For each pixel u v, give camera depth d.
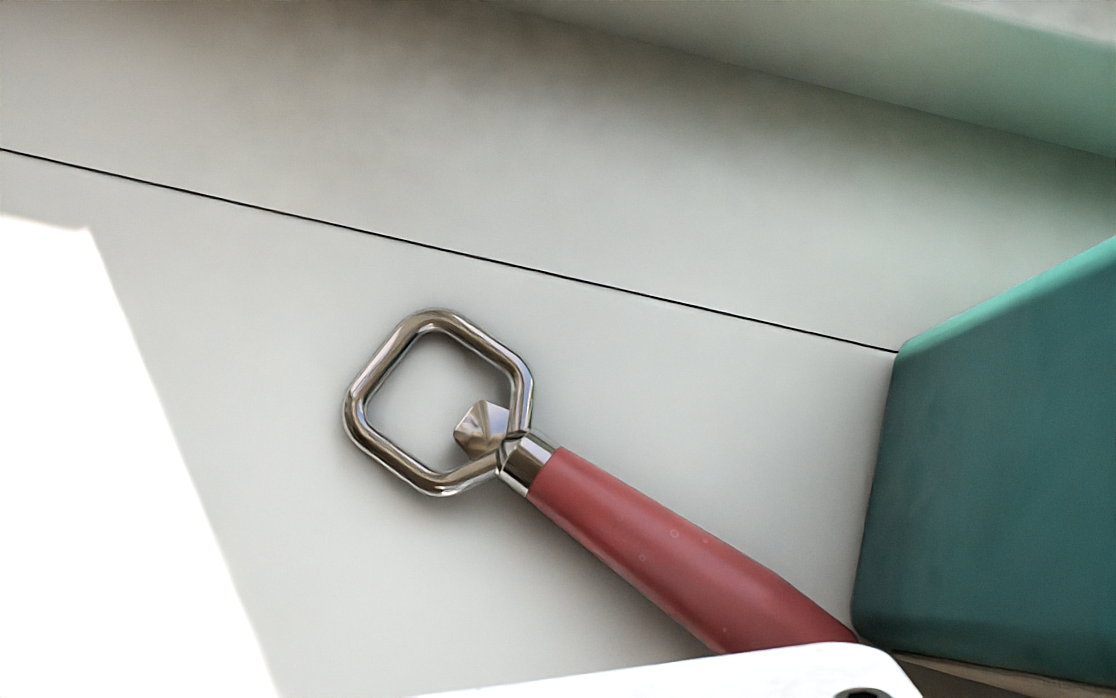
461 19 0.261
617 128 0.258
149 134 0.242
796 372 0.247
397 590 0.222
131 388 0.226
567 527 0.216
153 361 0.228
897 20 0.236
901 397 0.231
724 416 0.242
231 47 0.250
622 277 0.248
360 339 0.235
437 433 0.232
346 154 0.247
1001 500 0.174
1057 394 0.167
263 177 0.243
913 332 0.254
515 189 0.250
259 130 0.246
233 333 0.232
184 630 0.214
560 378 0.239
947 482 0.196
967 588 0.177
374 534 0.224
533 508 0.230
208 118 0.245
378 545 0.224
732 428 0.241
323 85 0.251
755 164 0.261
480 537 0.227
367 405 0.229
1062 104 0.256
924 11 0.230
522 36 0.262
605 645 0.224
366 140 0.249
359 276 0.239
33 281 0.229
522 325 0.241
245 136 0.245
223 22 0.252
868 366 0.250
